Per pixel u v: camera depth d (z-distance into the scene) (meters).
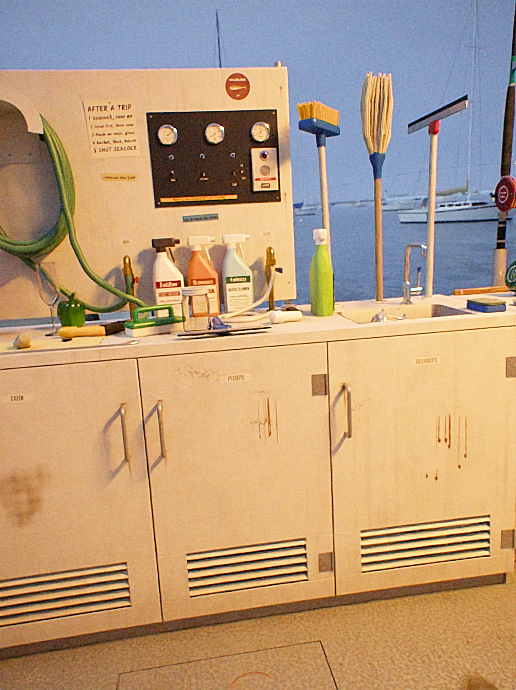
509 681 1.405
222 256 1.883
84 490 1.487
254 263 1.903
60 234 1.750
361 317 1.815
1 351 1.446
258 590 1.621
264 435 1.531
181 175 1.810
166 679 1.464
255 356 1.484
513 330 1.578
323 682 1.425
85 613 1.560
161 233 1.840
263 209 1.873
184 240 1.855
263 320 1.718
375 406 1.562
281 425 1.533
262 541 1.593
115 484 1.496
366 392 1.550
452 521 1.679
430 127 1.881
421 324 1.534
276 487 1.566
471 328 1.558
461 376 1.582
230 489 1.547
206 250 1.824
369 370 1.539
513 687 1.387
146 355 1.441
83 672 1.506
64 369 1.418
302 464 1.564
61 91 1.717
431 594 1.731
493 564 1.720
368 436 1.577
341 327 1.526
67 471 1.470
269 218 1.881
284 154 1.848
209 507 1.549
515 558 1.875
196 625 1.647
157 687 1.441
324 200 1.861
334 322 1.610
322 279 1.700
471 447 1.631
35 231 1.783
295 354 1.499
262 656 1.520
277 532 1.594
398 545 1.668
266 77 1.794
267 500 1.570
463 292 2.087
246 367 1.486
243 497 1.558
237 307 1.853
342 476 1.590
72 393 1.432
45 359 1.406
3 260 1.786
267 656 1.519
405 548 1.665
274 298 1.937
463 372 1.581
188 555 1.576
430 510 1.652
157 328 1.582
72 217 1.640
